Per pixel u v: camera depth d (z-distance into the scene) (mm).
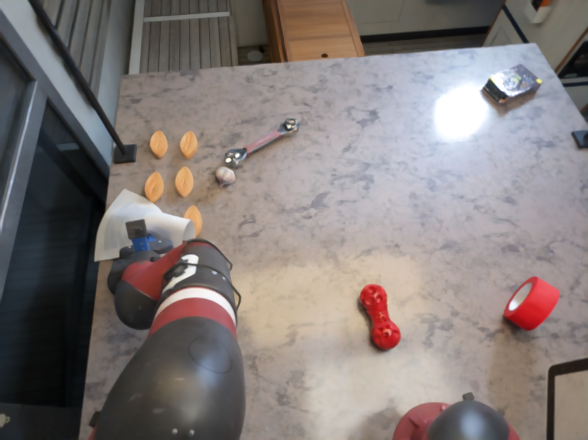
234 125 1183
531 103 1242
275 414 812
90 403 817
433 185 1089
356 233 1014
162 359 285
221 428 268
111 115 1720
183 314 355
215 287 431
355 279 955
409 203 1060
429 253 990
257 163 1117
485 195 1075
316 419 809
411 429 793
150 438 251
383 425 805
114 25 1894
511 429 525
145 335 885
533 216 1046
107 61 1745
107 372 846
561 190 1086
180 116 1197
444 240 1008
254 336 887
